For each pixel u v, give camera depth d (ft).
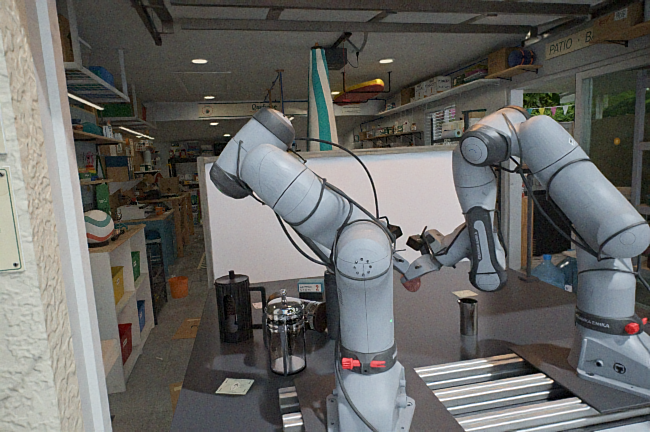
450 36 12.774
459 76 16.066
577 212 2.964
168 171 32.569
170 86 18.294
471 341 4.100
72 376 2.598
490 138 3.119
